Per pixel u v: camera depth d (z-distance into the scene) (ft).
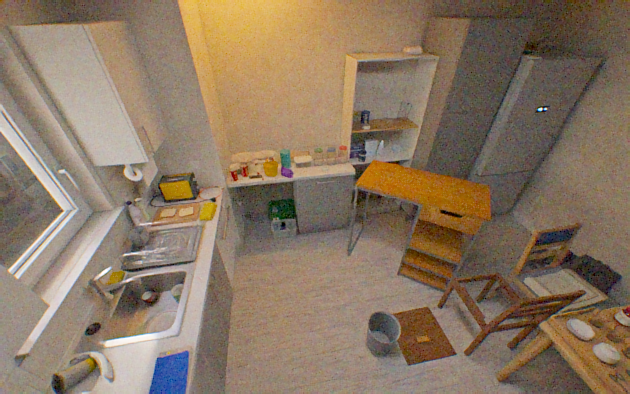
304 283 8.438
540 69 7.128
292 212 10.530
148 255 5.602
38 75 4.117
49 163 4.541
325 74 8.362
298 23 7.393
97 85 4.337
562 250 6.818
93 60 4.123
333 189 8.850
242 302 7.915
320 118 9.239
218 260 6.534
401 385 6.148
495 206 10.434
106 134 4.833
